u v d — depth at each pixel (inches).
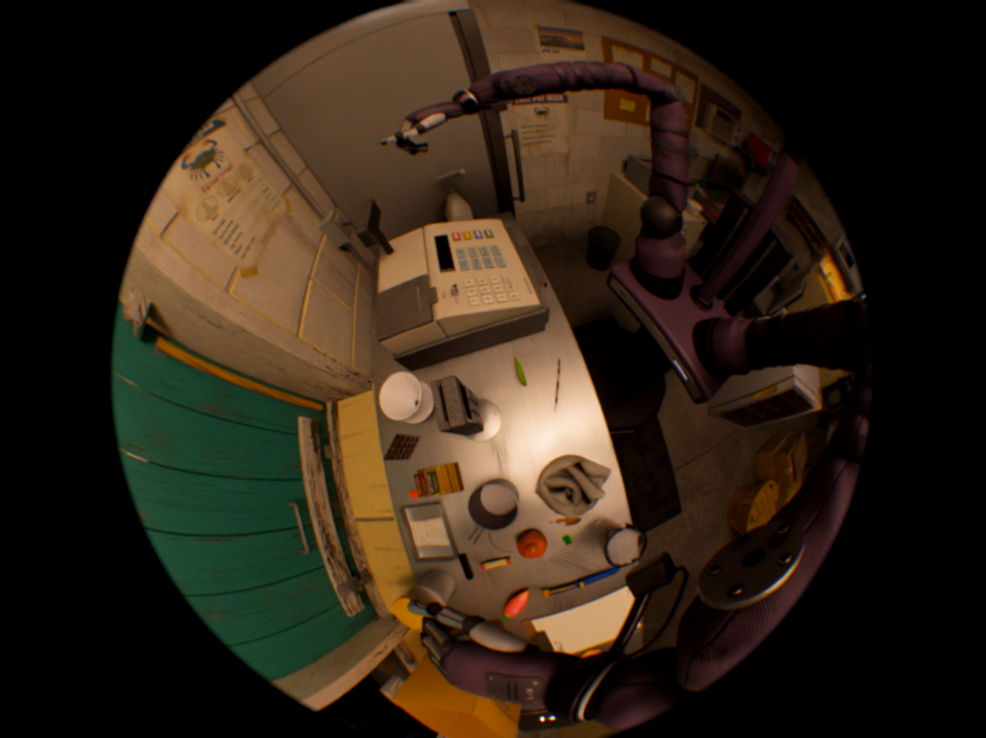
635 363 46.42
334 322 21.47
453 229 23.08
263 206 10.33
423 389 23.51
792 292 22.94
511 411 23.13
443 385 14.63
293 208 14.66
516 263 21.94
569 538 18.07
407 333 19.39
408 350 22.07
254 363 13.63
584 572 16.91
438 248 21.56
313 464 19.34
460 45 6.19
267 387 15.77
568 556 17.83
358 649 8.74
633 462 50.04
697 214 36.33
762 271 11.10
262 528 10.27
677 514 42.83
